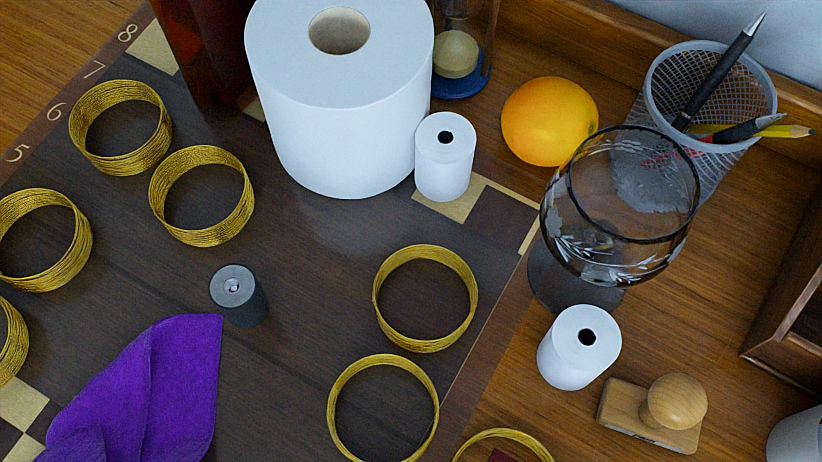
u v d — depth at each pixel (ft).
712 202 1.706
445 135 1.582
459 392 1.519
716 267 1.638
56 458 1.392
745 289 1.617
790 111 1.624
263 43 1.421
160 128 1.681
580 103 1.570
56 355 1.543
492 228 1.675
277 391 1.513
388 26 1.444
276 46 1.418
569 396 1.517
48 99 1.818
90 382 1.485
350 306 1.590
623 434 1.486
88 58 1.871
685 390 1.274
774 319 1.447
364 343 1.556
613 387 1.470
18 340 1.510
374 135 1.466
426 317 1.580
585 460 1.464
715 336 1.572
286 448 1.466
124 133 1.771
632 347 1.561
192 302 1.593
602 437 1.483
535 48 1.889
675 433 1.433
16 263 1.629
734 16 1.569
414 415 1.494
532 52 1.884
